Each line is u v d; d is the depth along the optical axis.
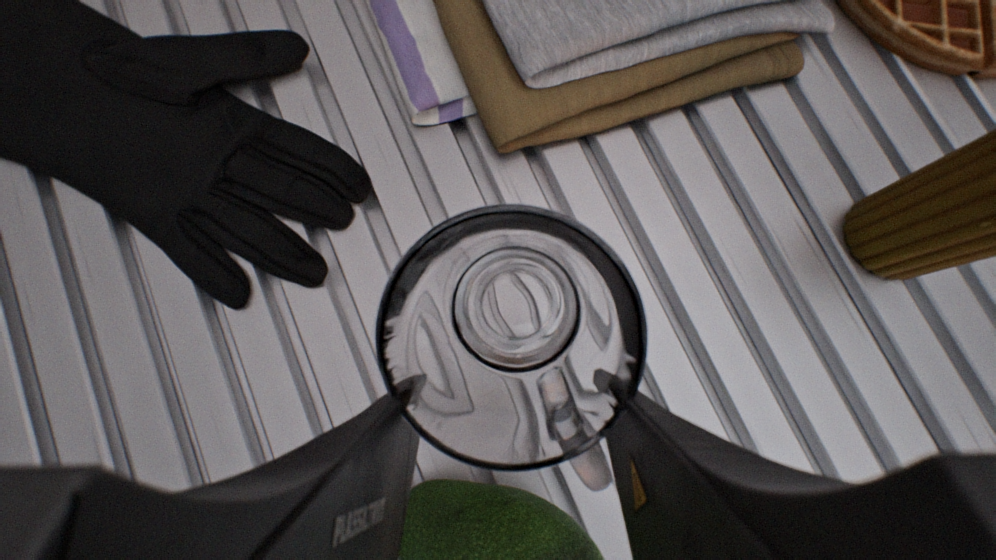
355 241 0.271
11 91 0.274
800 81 0.297
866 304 0.274
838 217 0.280
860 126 0.292
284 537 0.065
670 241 0.275
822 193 0.283
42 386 0.253
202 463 0.258
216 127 0.274
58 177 0.270
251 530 0.059
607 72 0.272
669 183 0.292
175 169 0.267
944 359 0.265
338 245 0.271
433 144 0.284
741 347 0.264
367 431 0.101
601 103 0.270
